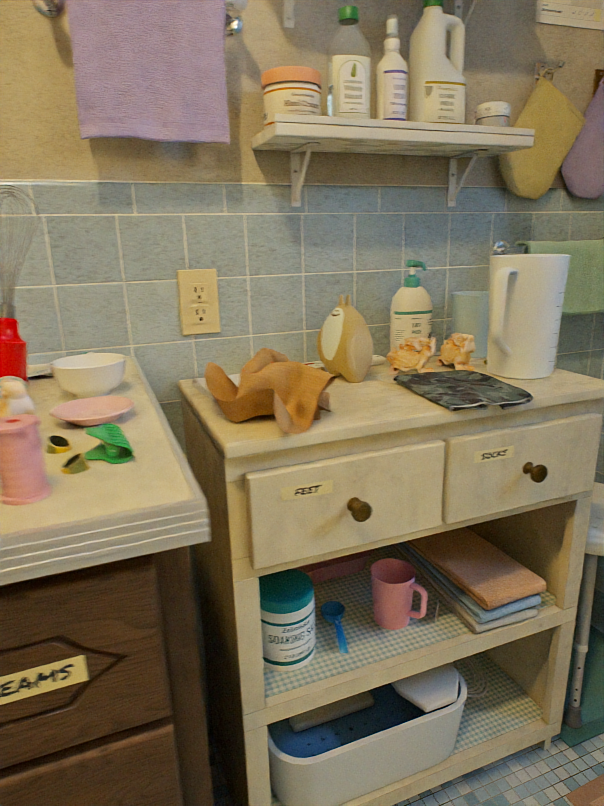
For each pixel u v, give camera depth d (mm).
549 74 1099
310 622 902
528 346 924
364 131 883
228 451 678
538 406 848
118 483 453
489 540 1243
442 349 1047
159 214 928
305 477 731
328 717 1092
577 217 1251
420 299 1054
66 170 866
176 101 824
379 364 1081
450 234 1142
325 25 952
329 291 1076
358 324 923
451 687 1021
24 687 417
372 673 895
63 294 905
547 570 1084
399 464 782
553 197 1213
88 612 421
